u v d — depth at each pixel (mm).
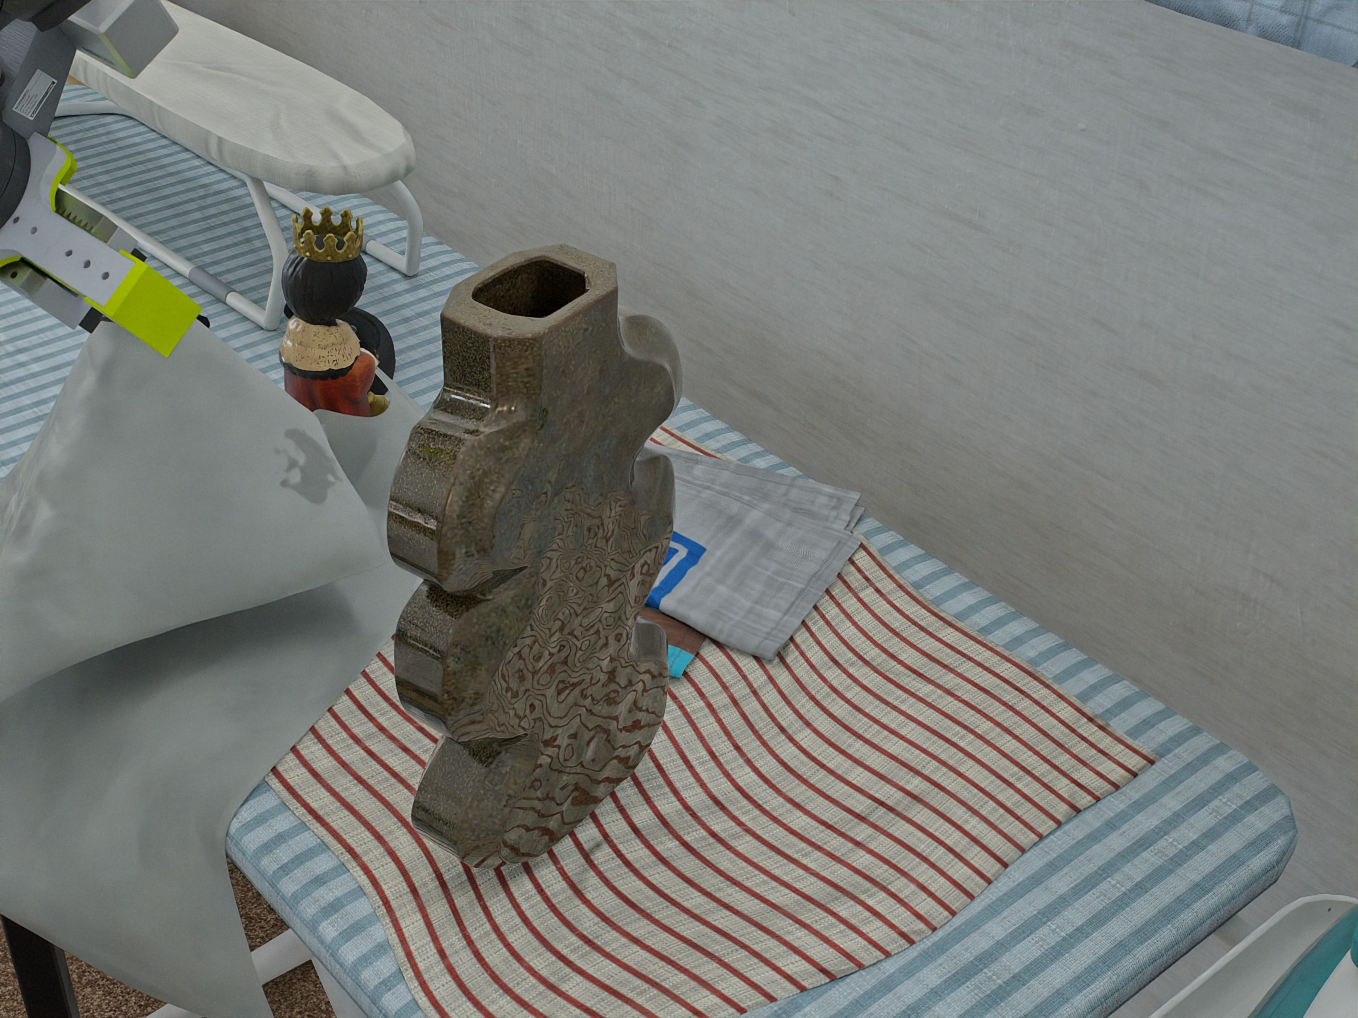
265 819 717
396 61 1387
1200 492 925
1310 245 823
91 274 602
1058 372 971
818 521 884
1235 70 820
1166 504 946
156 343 614
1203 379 897
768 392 1176
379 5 1377
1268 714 944
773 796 733
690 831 716
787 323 1135
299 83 1057
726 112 1106
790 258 1110
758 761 750
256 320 1032
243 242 1121
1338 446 850
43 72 625
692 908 683
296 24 1490
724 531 861
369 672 790
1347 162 793
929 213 1003
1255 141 825
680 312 1219
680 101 1137
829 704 780
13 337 1019
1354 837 929
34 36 615
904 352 1060
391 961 660
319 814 718
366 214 1157
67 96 1300
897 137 1001
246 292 1069
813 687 789
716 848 709
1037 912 687
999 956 669
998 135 943
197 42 1105
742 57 1077
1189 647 970
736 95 1093
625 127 1192
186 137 1016
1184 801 738
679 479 901
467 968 656
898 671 799
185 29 1122
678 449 936
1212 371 891
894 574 856
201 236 1126
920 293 1032
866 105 1011
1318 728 921
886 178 1019
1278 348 856
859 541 872
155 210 1154
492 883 691
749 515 879
